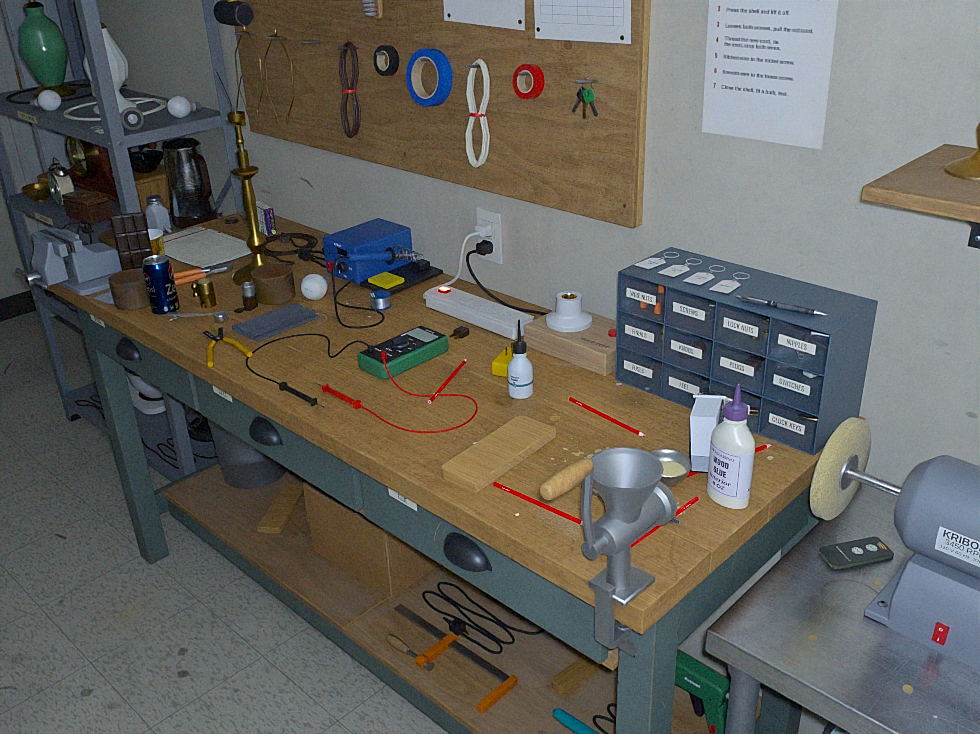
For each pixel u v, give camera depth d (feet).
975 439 4.772
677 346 5.169
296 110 7.691
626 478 3.843
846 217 4.831
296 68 7.489
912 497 3.971
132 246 7.012
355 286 7.025
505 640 6.841
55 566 8.897
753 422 5.102
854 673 3.942
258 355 6.050
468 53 6.131
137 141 7.966
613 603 3.911
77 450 10.729
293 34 7.359
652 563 4.106
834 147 4.744
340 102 7.250
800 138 4.850
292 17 7.291
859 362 4.879
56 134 13.205
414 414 5.317
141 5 9.021
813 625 4.198
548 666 6.602
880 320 4.901
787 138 4.900
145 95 9.387
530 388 5.423
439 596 7.265
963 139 4.306
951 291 4.591
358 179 7.603
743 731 4.410
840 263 4.944
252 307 6.691
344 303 6.749
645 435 5.037
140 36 9.246
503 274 6.798
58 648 7.931
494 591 4.778
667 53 5.219
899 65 4.386
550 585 4.426
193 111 8.561
